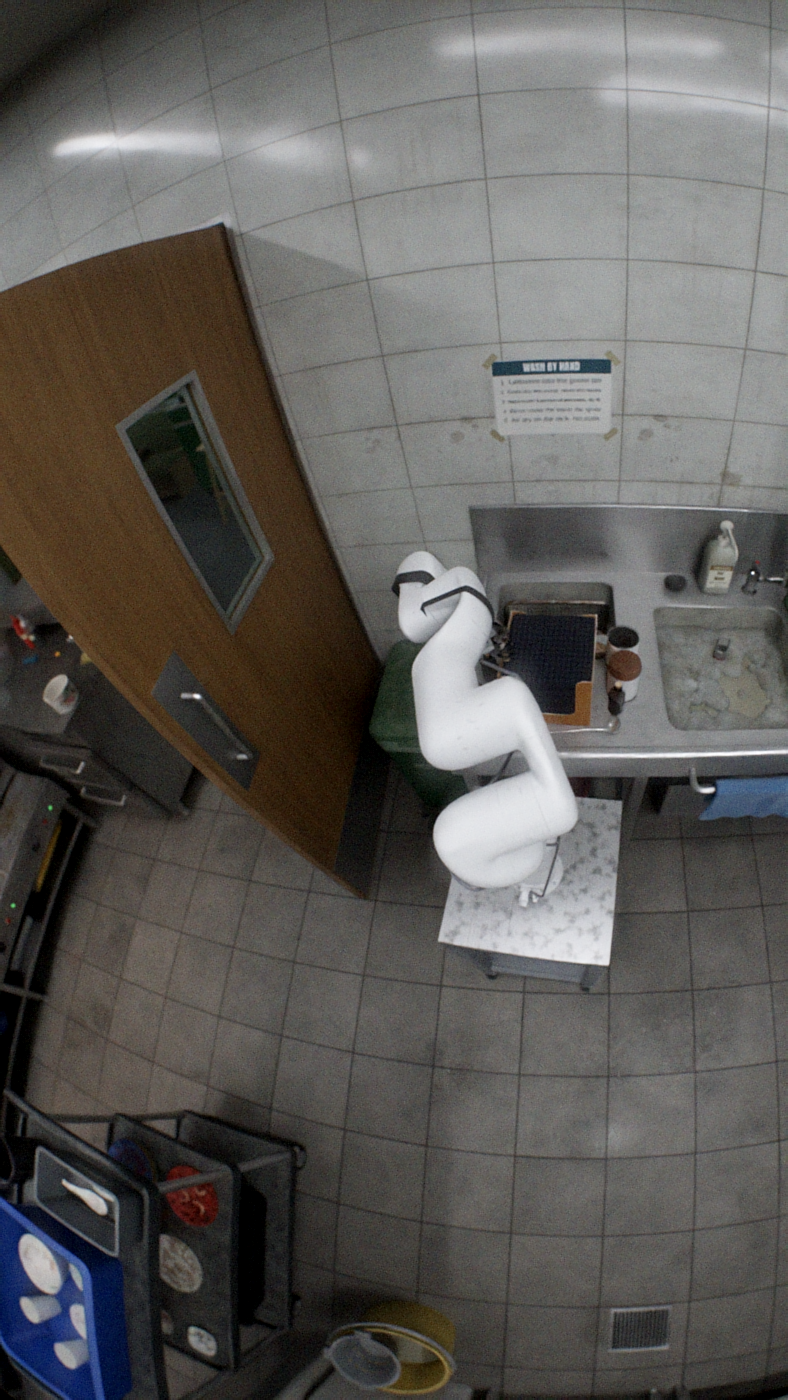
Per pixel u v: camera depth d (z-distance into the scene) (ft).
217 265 2.536
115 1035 4.270
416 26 1.410
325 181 2.296
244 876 5.969
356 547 5.052
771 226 2.460
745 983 4.888
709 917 5.459
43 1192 1.159
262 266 2.755
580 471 4.300
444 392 3.737
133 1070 4.005
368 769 6.169
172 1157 2.421
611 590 5.027
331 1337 1.776
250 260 2.698
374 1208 3.327
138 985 4.800
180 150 1.827
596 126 2.048
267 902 5.744
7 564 8.303
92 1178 1.402
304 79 1.620
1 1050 3.290
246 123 1.802
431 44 1.537
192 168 1.978
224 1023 4.642
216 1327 1.282
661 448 4.059
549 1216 3.322
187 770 6.536
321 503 4.608
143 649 2.445
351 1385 1.421
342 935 5.498
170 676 2.690
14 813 4.856
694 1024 4.656
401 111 1.936
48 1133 1.628
